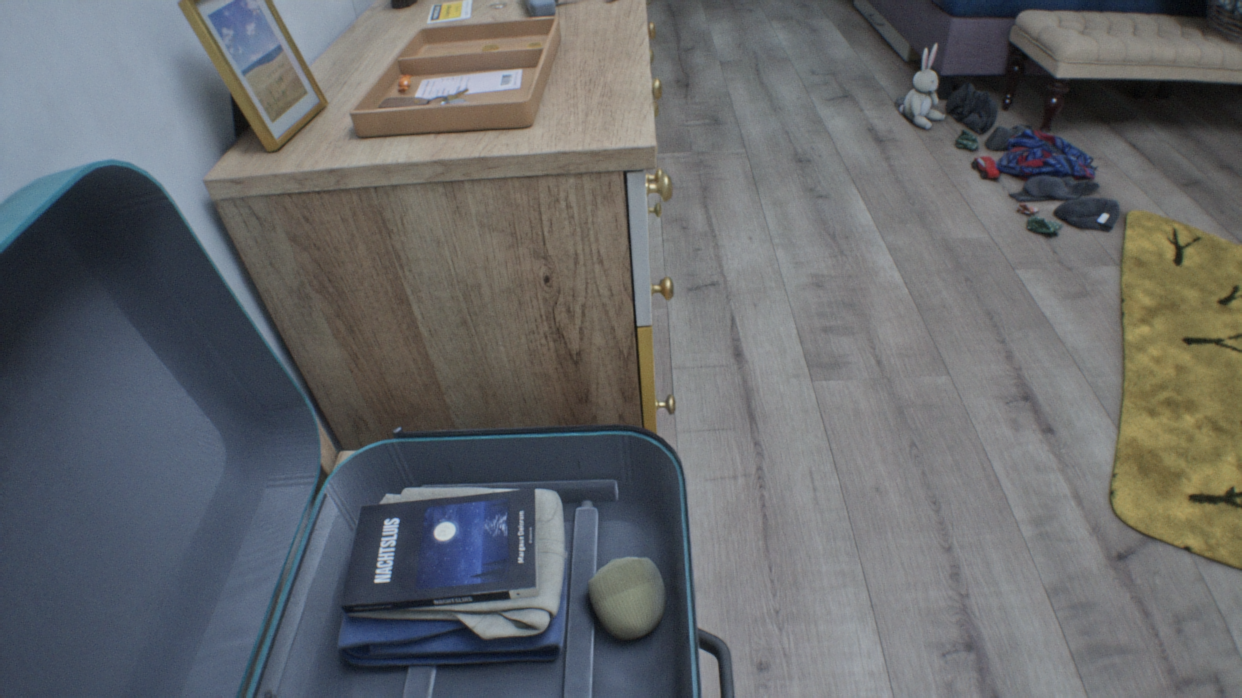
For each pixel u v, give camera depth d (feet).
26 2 1.449
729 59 10.050
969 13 7.656
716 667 3.543
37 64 1.505
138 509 1.719
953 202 6.715
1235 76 6.619
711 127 8.358
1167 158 7.162
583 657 1.985
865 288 5.803
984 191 6.834
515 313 2.510
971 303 5.553
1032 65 8.015
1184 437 4.272
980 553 3.885
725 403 4.942
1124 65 6.674
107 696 1.501
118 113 1.809
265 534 2.002
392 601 1.847
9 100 1.424
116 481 1.660
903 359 5.135
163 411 1.864
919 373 5.013
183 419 1.940
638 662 2.005
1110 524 3.918
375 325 2.563
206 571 1.891
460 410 2.889
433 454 2.311
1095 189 6.594
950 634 3.544
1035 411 4.642
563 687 1.964
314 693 1.924
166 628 1.725
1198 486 3.993
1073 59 6.666
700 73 9.710
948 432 4.580
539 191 2.157
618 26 2.901
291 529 2.000
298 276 2.407
